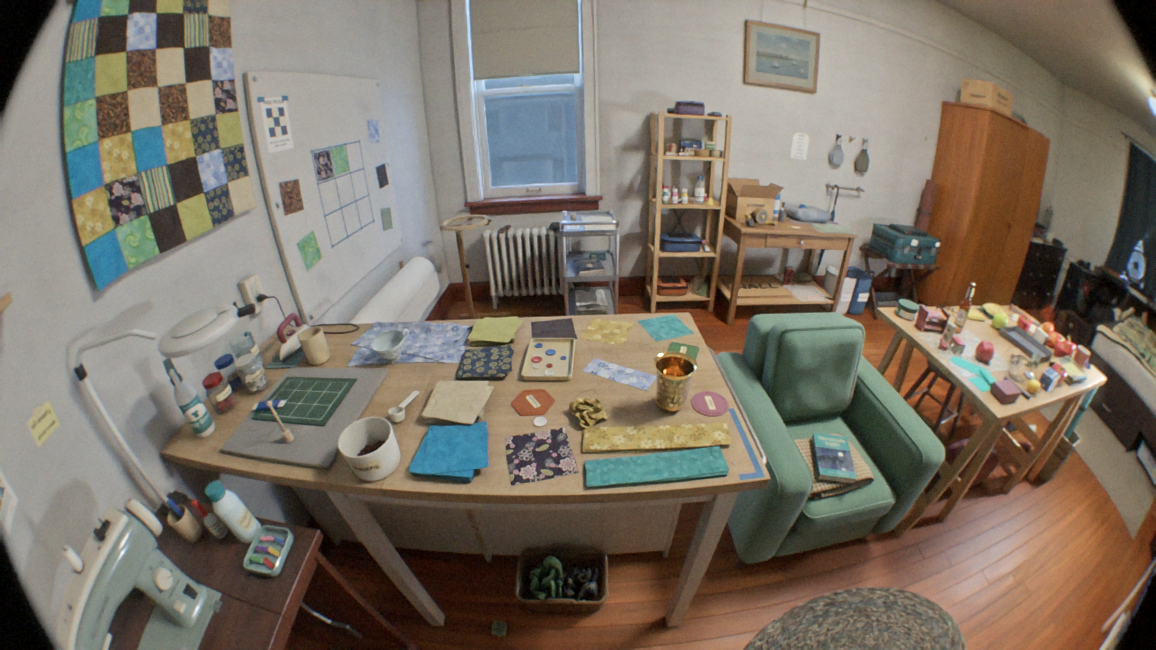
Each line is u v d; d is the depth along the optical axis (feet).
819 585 3.761
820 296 9.355
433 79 7.957
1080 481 3.568
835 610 3.425
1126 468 2.999
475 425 2.532
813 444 3.839
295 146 3.922
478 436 2.444
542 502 2.150
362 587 3.877
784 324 4.094
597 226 8.137
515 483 2.181
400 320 5.782
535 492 2.129
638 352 3.360
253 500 3.198
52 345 1.123
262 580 1.714
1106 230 6.709
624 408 2.746
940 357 3.696
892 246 8.515
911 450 3.267
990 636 2.371
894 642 2.864
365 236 5.886
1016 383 3.095
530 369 3.157
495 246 9.543
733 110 8.467
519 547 4.170
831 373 4.125
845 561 3.966
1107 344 4.526
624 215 9.810
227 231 3.064
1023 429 4.444
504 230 9.286
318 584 2.363
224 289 3.066
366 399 2.778
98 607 0.647
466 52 7.645
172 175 2.187
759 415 3.797
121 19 1.049
